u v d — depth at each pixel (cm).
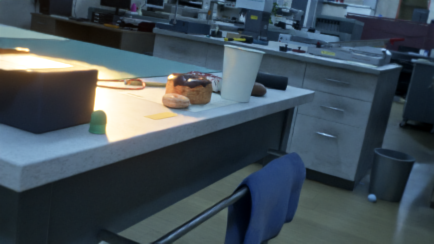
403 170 335.5
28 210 54.8
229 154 108.4
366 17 1146.6
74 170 54.1
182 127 74.6
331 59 357.7
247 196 107.7
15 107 57.7
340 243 259.4
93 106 66.0
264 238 111.7
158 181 82.3
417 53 1074.0
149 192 80.4
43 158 49.6
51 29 628.6
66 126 61.7
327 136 349.6
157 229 240.8
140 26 647.5
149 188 80.1
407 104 663.7
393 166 335.1
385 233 283.3
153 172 80.0
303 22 1392.3
